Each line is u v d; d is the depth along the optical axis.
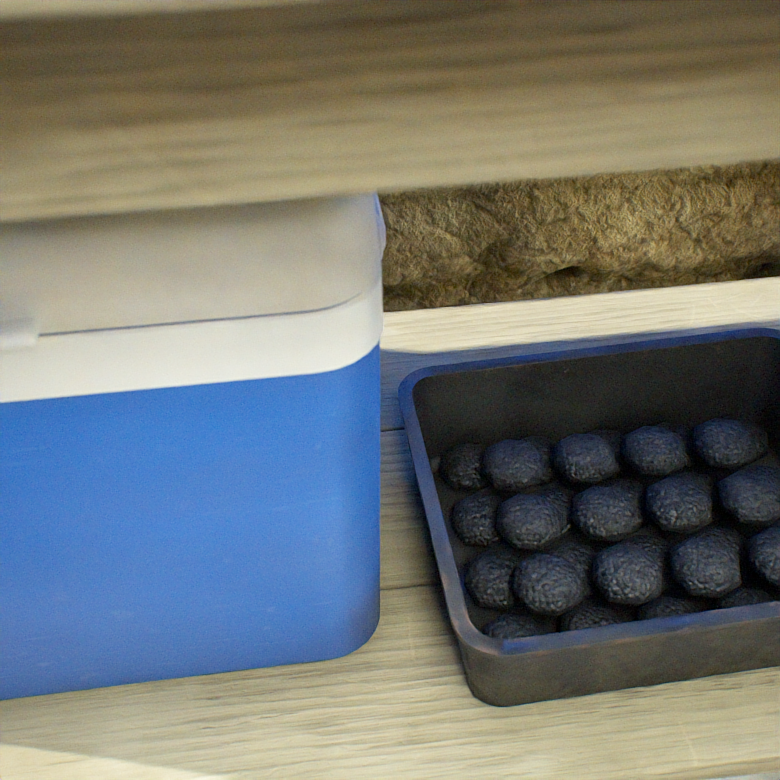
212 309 0.438
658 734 0.607
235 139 0.260
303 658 0.638
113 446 0.487
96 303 0.429
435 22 0.245
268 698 0.628
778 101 0.272
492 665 0.577
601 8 0.248
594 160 0.277
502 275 1.025
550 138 0.271
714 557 0.635
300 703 0.625
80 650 0.601
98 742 0.609
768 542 0.644
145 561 0.551
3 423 0.468
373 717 0.617
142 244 0.414
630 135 0.273
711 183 0.984
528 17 0.248
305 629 0.616
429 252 0.990
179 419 0.480
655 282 1.065
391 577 0.693
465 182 0.277
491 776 0.589
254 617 0.601
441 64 0.253
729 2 0.252
